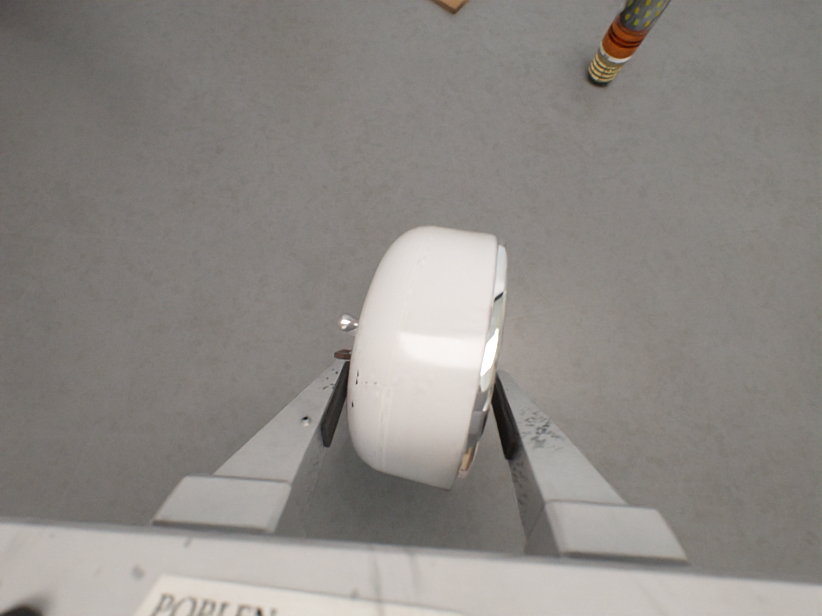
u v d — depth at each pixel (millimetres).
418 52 279
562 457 79
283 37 281
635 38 231
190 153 256
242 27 283
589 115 268
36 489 204
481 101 270
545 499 68
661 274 239
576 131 264
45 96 266
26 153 254
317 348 225
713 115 269
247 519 60
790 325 232
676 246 244
